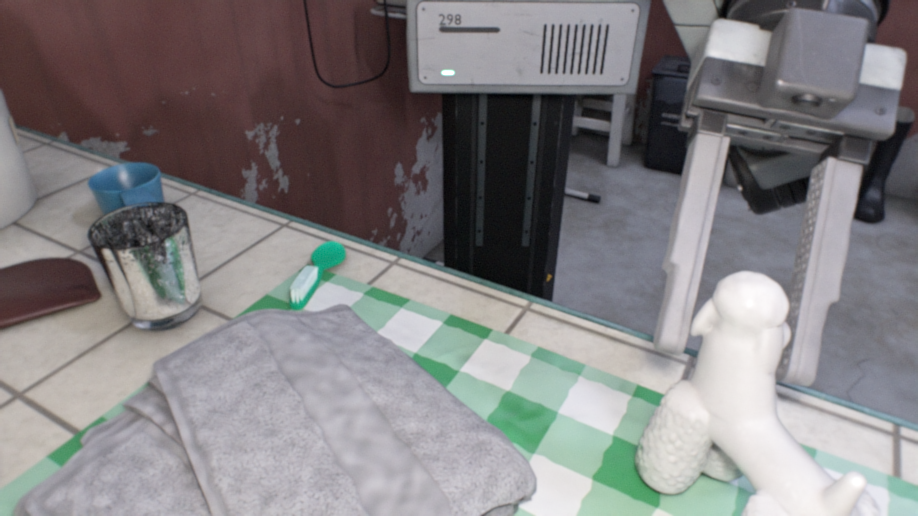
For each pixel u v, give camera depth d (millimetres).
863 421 345
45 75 882
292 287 415
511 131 898
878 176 2291
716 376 256
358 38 1454
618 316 1807
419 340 397
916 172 2357
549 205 966
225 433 294
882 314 1820
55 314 419
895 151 2239
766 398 248
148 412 315
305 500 264
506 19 636
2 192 501
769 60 261
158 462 294
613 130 2555
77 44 908
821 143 292
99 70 947
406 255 478
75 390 361
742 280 243
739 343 247
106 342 396
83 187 570
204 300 432
